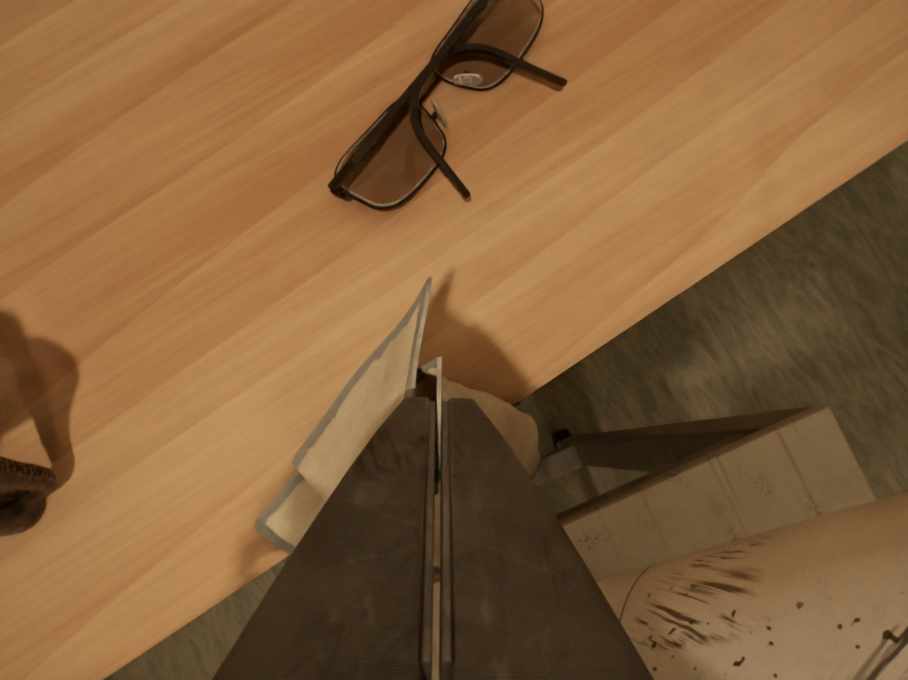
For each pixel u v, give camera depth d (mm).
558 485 1110
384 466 104
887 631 110
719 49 306
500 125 296
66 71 296
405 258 284
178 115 293
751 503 366
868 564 123
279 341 276
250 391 272
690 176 294
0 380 270
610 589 172
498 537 93
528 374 276
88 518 261
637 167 294
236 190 288
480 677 76
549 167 293
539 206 290
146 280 279
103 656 252
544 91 300
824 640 116
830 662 113
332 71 299
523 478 103
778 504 367
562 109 299
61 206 284
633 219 290
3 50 297
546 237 287
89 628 254
